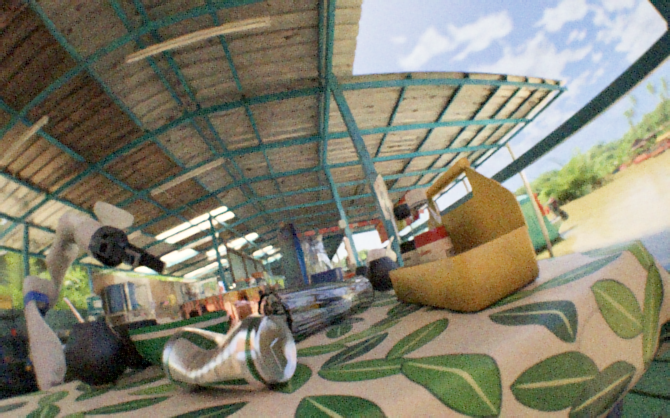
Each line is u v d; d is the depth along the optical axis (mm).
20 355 1690
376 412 112
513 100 3536
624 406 168
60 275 491
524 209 6601
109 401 181
